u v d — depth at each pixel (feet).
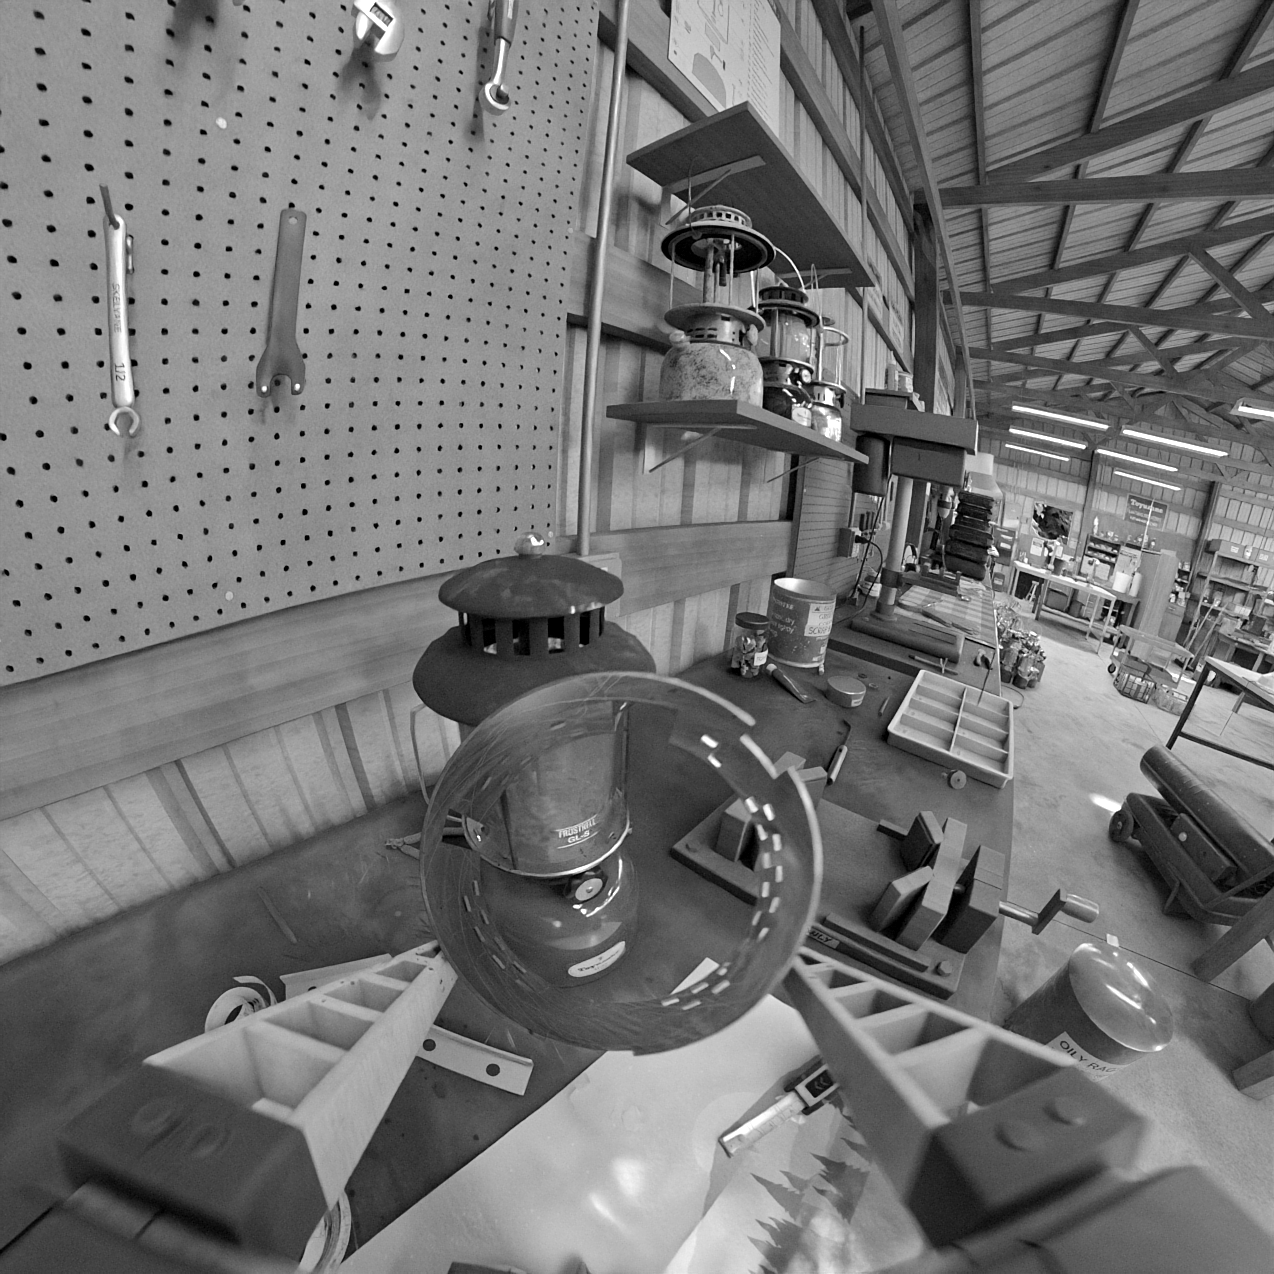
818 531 4.228
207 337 0.667
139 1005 0.572
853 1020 0.195
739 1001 0.263
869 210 3.767
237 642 1.065
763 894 0.402
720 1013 0.260
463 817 1.029
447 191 0.948
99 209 0.352
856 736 2.437
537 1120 0.661
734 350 1.723
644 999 1.037
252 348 0.776
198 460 0.777
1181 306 6.583
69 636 0.593
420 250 1.003
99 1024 0.482
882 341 5.251
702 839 1.610
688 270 2.151
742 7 1.288
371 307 0.988
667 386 1.872
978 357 12.120
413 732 0.833
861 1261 0.360
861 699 2.773
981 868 1.122
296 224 0.628
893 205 4.673
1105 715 8.661
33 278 0.319
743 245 1.593
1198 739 5.972
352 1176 0.447
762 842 0.430
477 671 0.755
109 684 0.732
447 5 0.569
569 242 1.381
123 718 0.778
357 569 1.297
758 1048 0.874
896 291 5.537
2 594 0.445
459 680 0.741
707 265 1.643
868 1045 0.167
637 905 1.173
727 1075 0.803
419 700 1.831
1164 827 3.629
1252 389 8.441
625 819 1.056
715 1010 0.270
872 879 1.383
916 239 5.515
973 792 1.899
